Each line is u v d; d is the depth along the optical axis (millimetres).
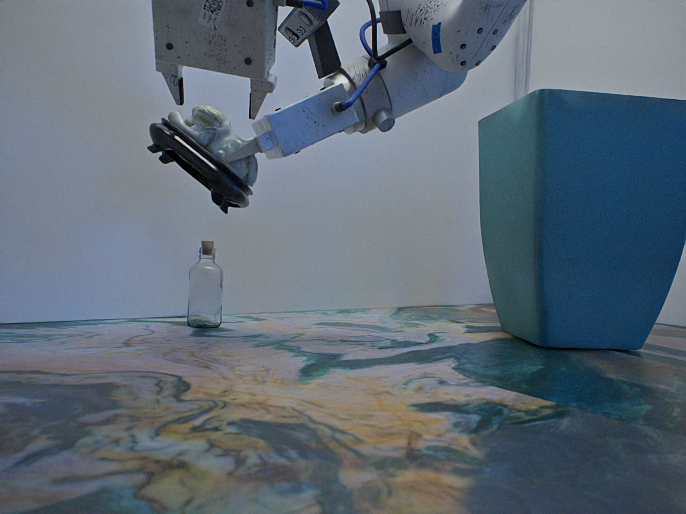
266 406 409
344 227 973
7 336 604
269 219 884
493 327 867
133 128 752
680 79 1005
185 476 286
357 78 629
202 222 818
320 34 632
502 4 547
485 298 1210
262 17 520
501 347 699
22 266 683
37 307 696
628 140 666
